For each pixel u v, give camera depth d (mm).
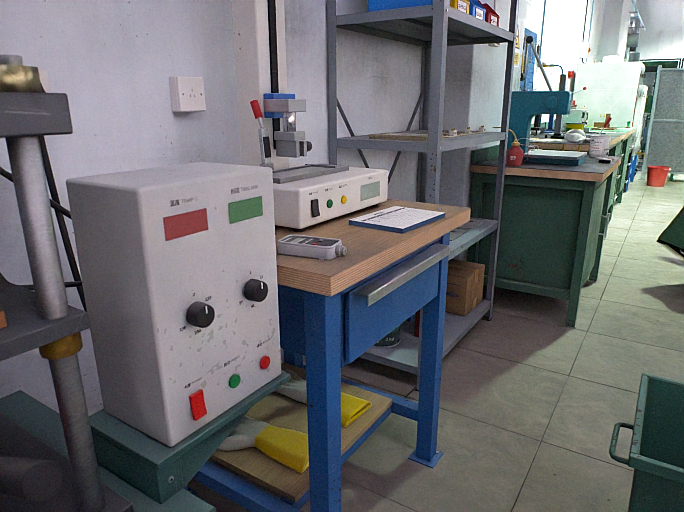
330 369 952
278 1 1238
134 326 655
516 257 2606
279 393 1599
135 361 675
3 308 569
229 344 749
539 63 2623
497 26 2156
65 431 583
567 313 2490
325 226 1166
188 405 698
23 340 505
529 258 2570
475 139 1974
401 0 1648
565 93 2480
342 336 1017
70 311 561
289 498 1186
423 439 1547
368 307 1053
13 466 369
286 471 1257
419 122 2520
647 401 1199
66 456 772
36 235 512
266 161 1216
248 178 728
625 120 5455
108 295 671
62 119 493
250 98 1255
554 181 2373
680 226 2959
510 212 2564
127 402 716
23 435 773
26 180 496
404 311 1215
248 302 771
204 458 757
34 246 515
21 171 492
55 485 363
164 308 637
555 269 2512
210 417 740
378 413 1496
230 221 710
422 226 1163
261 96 1242
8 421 807
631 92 5359
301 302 1051
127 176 676
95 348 728
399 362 1972
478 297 2517
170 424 676
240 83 1260
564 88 2499
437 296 1395
